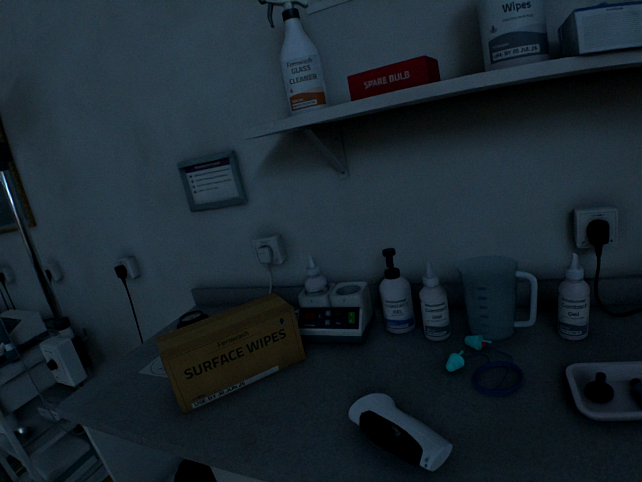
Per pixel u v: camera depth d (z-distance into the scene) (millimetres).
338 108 672
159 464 1074
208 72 994
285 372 800
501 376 645
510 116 752
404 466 514
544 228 799
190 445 640
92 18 1086
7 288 1955
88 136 1266
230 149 1051
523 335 742
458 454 512
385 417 557
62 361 1073
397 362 753
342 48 838
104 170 1289
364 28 804
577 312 663
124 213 1321
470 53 740
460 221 868
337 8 810
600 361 612
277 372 806
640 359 586
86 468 1541
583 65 501
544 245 810
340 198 969
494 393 604
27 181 1517
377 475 510
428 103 808
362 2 786
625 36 453
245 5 889
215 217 1158
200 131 1070
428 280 765
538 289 819
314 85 752
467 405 599
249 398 739
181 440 656
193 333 774
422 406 621
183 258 1277
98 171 1304
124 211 1318
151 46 1037
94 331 1691
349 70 850
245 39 921
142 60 1066
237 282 1216
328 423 630
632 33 447
